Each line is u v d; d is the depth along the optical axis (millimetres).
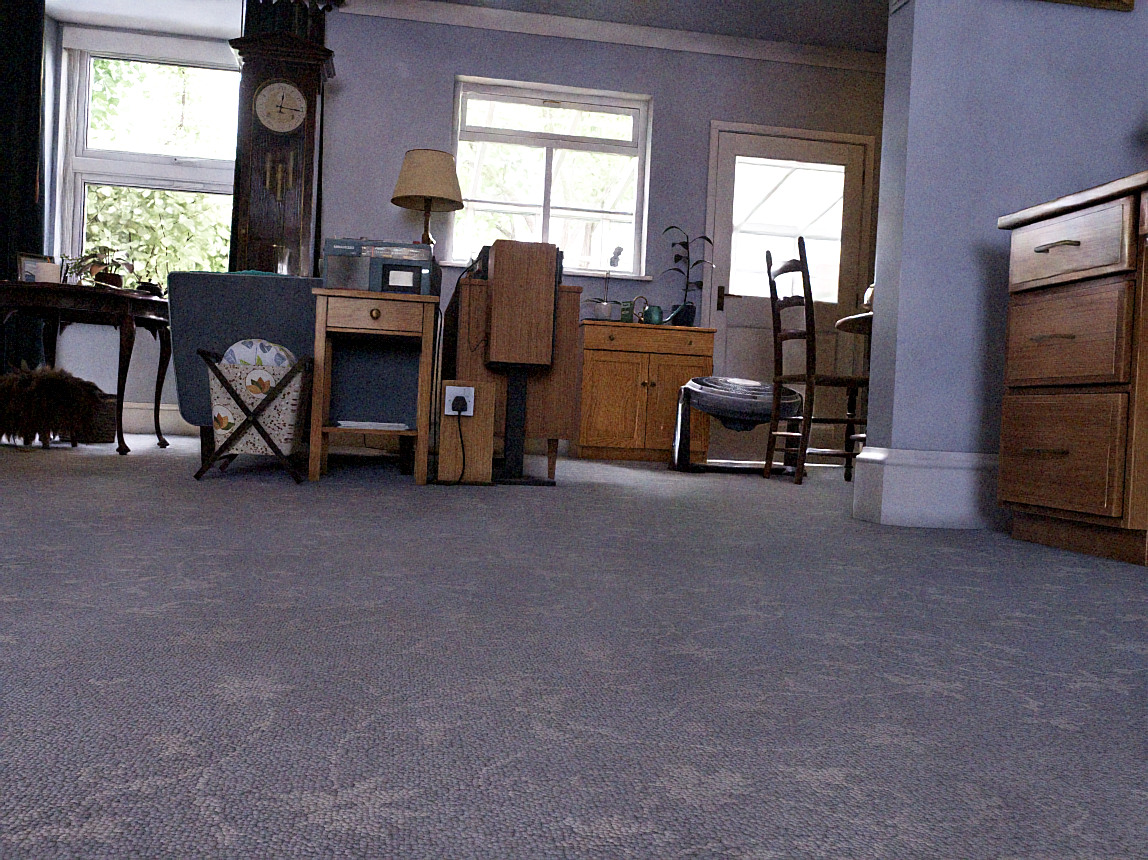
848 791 641
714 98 6111
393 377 3433
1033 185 2537
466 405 3126
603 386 5652
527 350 3282
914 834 577
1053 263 2120
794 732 759
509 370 3375
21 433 3962
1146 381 1895
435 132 5839
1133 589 1596
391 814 569
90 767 619
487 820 567
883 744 741
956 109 2498
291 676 847
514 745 698
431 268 3298
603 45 5991
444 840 538
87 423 4216
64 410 3987
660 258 6077
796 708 825
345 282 3197
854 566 1706
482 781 627
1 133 5350
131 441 5063
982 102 2509
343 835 538
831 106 6236
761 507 2854
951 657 1042
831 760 699
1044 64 2535
